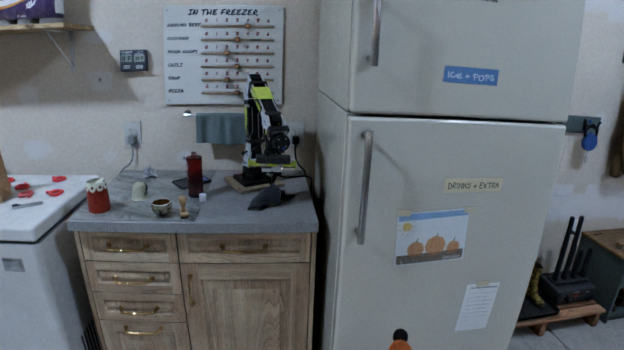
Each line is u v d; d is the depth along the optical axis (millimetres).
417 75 1044
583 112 2021
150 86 1729
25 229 1154
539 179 1193
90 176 1693
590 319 2034
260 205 1428
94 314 1408
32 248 1180
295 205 1485
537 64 1071
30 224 1178
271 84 1780
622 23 1881
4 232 1146
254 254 1398
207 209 1412
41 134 1727
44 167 1778
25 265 1195
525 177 1183
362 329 1291
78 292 1459
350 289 1232
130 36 1649
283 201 1520
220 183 1694
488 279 1292
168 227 1286
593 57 1925
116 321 1428
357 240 1119
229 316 1472
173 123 1795
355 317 1271
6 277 1201
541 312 1990
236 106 1806
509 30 1031
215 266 1395
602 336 1937
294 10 1701
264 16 1683
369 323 1286
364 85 1037
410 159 1117
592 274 2173
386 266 1221
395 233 1187
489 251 1254
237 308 1464
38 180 1604
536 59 1066
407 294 1266
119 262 1350
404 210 1164
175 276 1391
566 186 2159
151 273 1385
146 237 1331
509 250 1265
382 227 1175
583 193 2193
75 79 1673
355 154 1094
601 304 2079
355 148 1088
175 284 1401
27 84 1647
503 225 1229
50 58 1627
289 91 1812
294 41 1744
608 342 1886
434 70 1045
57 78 1659
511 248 1263
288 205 1482
